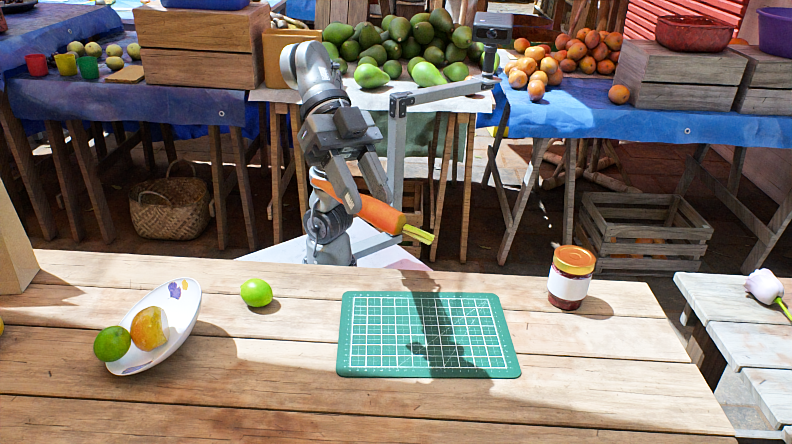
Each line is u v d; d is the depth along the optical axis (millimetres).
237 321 968
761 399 830
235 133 2189
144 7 1979
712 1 4094
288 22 2699
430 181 2624
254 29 2017
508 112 2888
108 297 1010
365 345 925
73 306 984
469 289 1077
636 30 5462
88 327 942
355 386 851
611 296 1077
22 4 2529
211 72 2047
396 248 1550
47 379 837
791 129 2039
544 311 1033
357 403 822
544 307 1038
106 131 3222
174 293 938
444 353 916
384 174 712
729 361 910
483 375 877
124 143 2868
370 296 1040
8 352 882
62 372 851
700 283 1075
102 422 775
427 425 794
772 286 999
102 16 2699
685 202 2529
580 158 3258
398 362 894
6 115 2200
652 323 1010
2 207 976
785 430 780
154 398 815
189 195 2718
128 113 2092
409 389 850
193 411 798
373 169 709
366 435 774
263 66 2157
